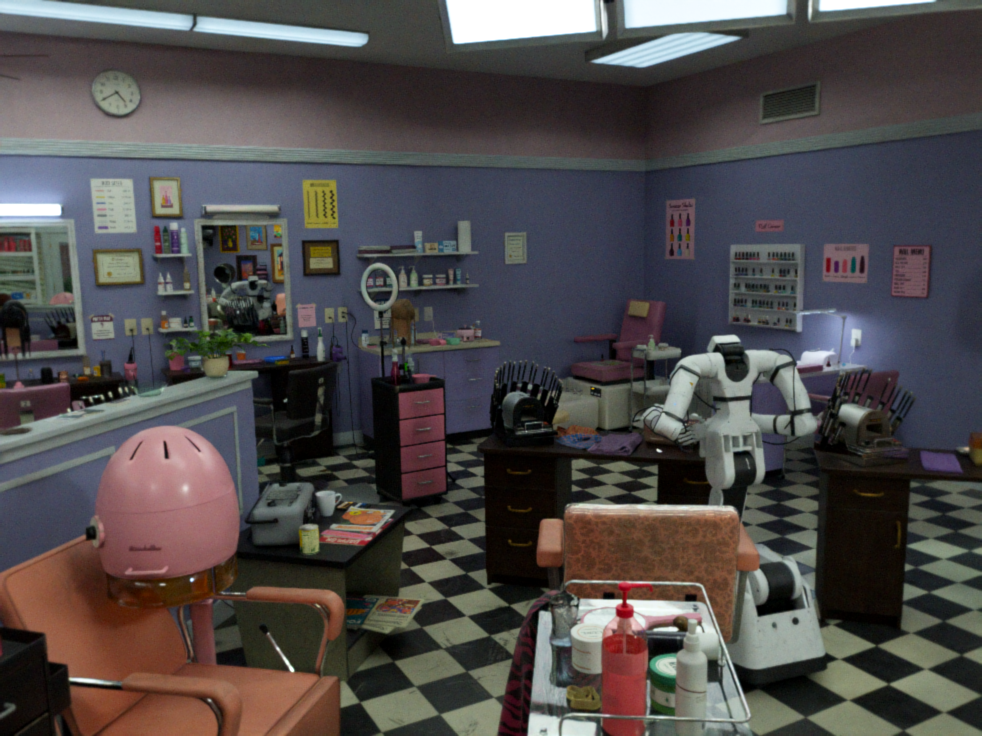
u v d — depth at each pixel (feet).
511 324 26.893
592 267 28.094
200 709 8.124
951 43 18.881
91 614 8.260
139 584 8.947
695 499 13.103
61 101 20.162
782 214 23.554
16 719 6.439
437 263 25.389
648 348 25.070
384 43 21.361
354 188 23.865
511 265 26.612
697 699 5.069
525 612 13.348
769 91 23.439
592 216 27.829
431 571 15.072
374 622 11.906
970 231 18.889
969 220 18.886
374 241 24.352
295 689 8.446
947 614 13.009
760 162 24.086
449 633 12.682
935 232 19.621
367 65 23.584
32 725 6.588
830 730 10.028
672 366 28.264
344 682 11.325
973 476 11.763
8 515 9.321
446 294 25.665
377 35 20.520
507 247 26.388
